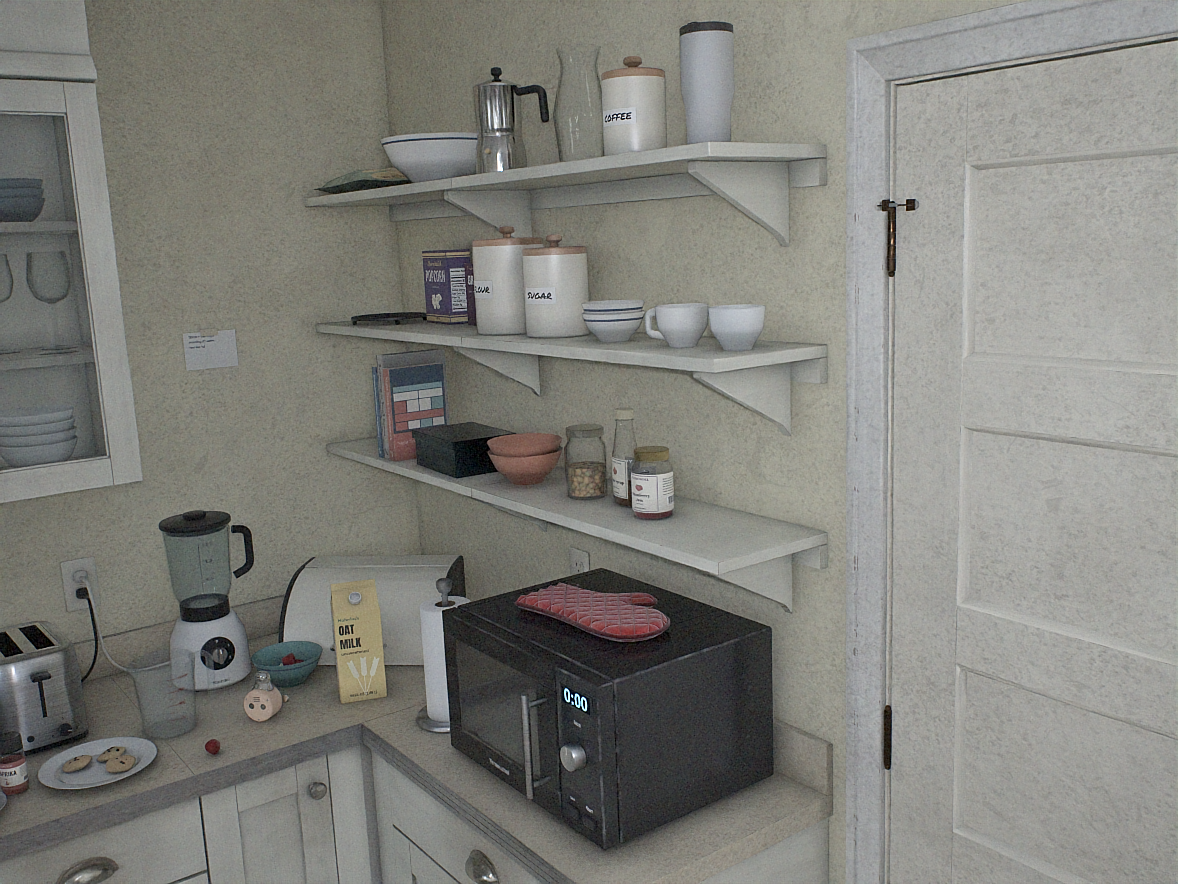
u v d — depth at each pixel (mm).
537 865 1681
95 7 2310
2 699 2051
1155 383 1303
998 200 1446
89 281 2063
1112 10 1264
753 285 1807
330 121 2647
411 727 2145
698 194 1852
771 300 1779
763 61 1719
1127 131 1287
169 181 2442
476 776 1936
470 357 2216
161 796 1950
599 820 1654
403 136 2191
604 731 1625
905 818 1713
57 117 2234
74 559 2420
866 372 1627
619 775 1654
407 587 2512
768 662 1823
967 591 1572
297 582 2556
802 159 1652
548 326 1995
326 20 2611
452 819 1953
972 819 1626
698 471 1985
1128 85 1278
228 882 2071
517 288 2091
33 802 1910
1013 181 1425
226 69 2486
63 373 2342
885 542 1658
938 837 1666
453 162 2222
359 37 2665
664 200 1953
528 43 2214
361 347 2768
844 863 1832
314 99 2617
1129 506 1363
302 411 2695
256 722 2198
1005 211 1441
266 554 2685
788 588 1802
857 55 1555
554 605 1891
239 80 2506
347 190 2491
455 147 2203
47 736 2096
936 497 1578
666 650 1733
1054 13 1319
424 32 2535
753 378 1693
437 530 2846
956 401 1528
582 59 2082
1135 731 1400
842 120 1613
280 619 2492
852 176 1588
